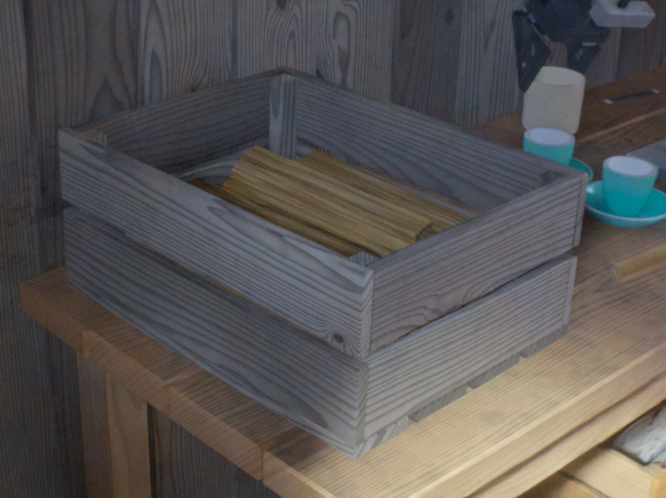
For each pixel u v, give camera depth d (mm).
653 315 1240
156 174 1088
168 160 1280
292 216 1196
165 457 1528
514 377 1128
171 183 1072
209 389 1096
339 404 998
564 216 1118
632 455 1874
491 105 1737
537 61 1607
